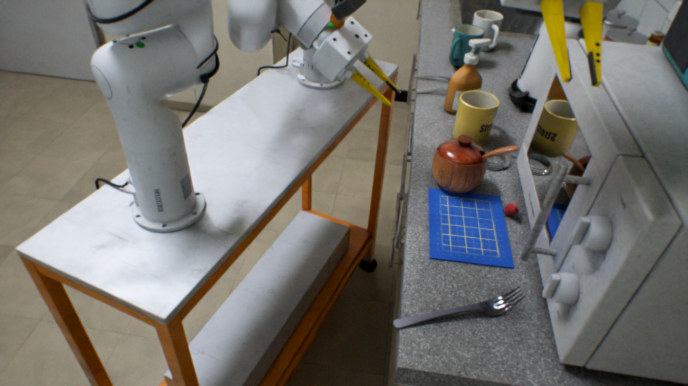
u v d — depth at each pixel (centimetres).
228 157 101.0
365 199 229.6
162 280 75.5
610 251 53.0
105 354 161.4
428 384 64.3
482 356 64.3
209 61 73.4
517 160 95.9
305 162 101.1
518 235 82.6
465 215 85.3
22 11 278.0
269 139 106.9
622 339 57.4
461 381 62.7
